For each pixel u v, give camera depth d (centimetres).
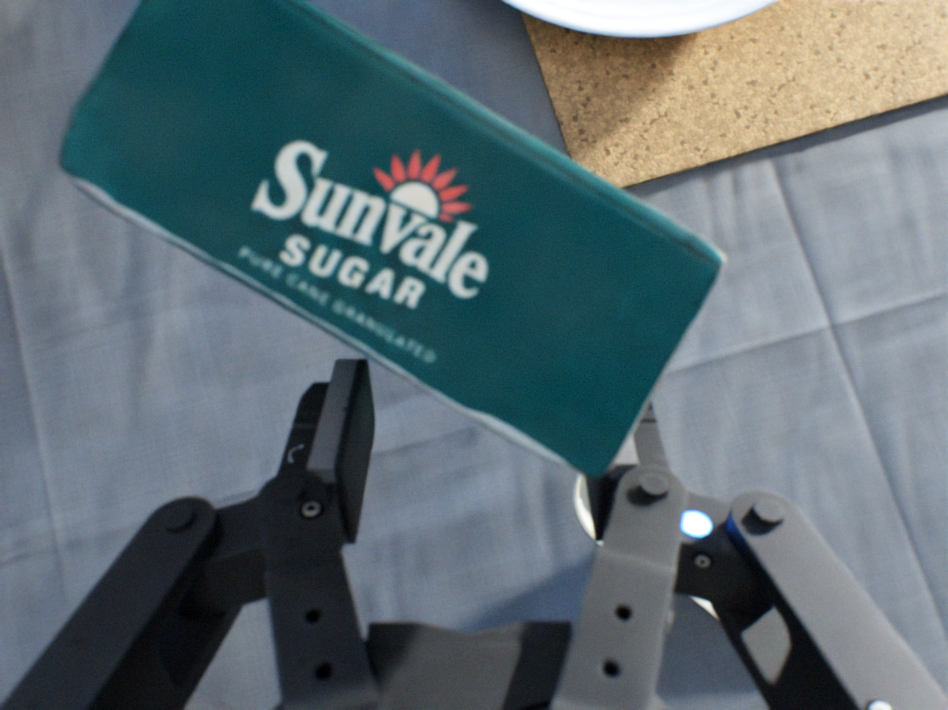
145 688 11.6
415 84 10.4
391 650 11.0
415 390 37.6
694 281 10.8
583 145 39.2
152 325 38.1
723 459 37.1
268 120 10.2
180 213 10.2
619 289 10.7
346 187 10.3
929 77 39.8
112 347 37.9
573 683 9.9
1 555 36.3
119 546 36.4
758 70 39.9
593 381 10.7
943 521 36.6
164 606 11.8
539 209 10.6
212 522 12.9
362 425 16.3
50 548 36.3
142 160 10.1
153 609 11.5
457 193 10.4
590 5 38.6
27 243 38.7
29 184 39.2
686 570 13.3
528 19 40.3
